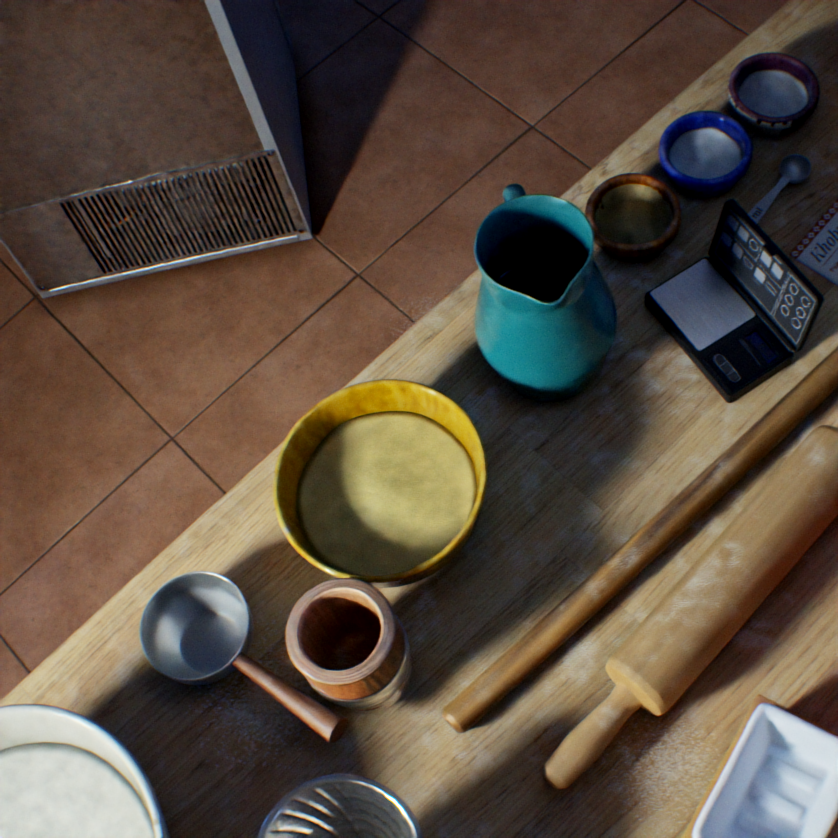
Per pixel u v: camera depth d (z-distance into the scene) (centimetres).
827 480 103.0
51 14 170.9
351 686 98.5
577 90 233.6
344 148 234.1
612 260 119.5
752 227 109.7
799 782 97.3
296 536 105.0
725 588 100.4
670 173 118.7
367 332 218.6
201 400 217.2
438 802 102.4
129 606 111.7
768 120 119.6
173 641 109.2
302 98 239.9
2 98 183.1
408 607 108.8
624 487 110.8
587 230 101.5
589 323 105.1
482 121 233.0
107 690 108.9
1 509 213.7
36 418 219.7
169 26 177.0
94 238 215.0
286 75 228.0
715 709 102.7
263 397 216.0
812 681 102.7
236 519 113.7
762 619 105.1
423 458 109.2
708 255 118.6
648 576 107.6
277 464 106.6
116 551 208.3
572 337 104.9
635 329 116.5
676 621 99.8
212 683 108.2
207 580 108.3
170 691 108.3
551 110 232.5
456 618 108.0
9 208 204.7
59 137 192.6
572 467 112.0
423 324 119.1
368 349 217.3
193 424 215.6
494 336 106.5
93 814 99.3
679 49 234.7
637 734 102.7
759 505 103.2
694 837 94.5
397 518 107.2
